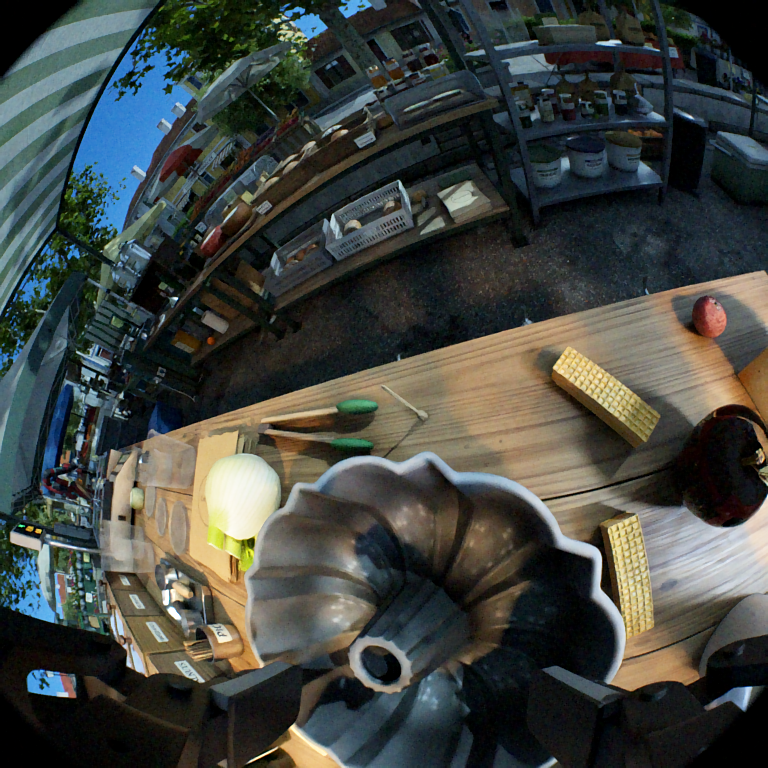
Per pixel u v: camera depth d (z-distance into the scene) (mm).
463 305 1288
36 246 819
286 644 162
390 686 93
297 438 306
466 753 64
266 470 279
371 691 148
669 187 758
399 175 1954
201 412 2379
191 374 2620
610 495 149
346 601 212
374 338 1506
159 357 2283
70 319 2518
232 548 224
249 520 239
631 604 92
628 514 128
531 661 114
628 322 178
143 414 3989
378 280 1672
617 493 146
